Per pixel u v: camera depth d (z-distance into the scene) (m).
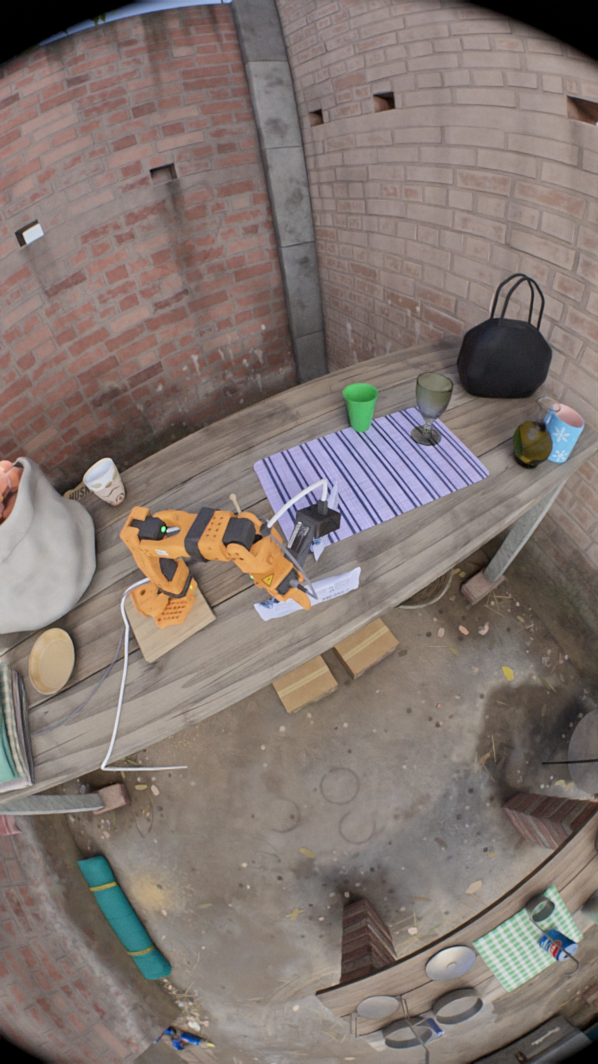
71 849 1.050
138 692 0.568
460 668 1.438
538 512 1.071
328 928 0.885
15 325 1.058
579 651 1.267
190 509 0.775
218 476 0.818
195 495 0.796
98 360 1.480
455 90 0.289
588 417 0.811
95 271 1.113
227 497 0.779
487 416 0.837
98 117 0.438
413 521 0.688
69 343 1.314
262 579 0.434
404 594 0.611
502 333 0.701
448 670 1.443
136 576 0.700
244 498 0.771
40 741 0.519
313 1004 0.612
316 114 0.744
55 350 1.293
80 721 0.542
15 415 1.385
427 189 0.742
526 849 0.933
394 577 0.630
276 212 1.245
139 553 0.443
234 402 2.169
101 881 0.930
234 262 1.442
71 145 0.503
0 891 0.497
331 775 1.276
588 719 1.017
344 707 1.425
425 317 1.224
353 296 1.539
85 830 1.157
